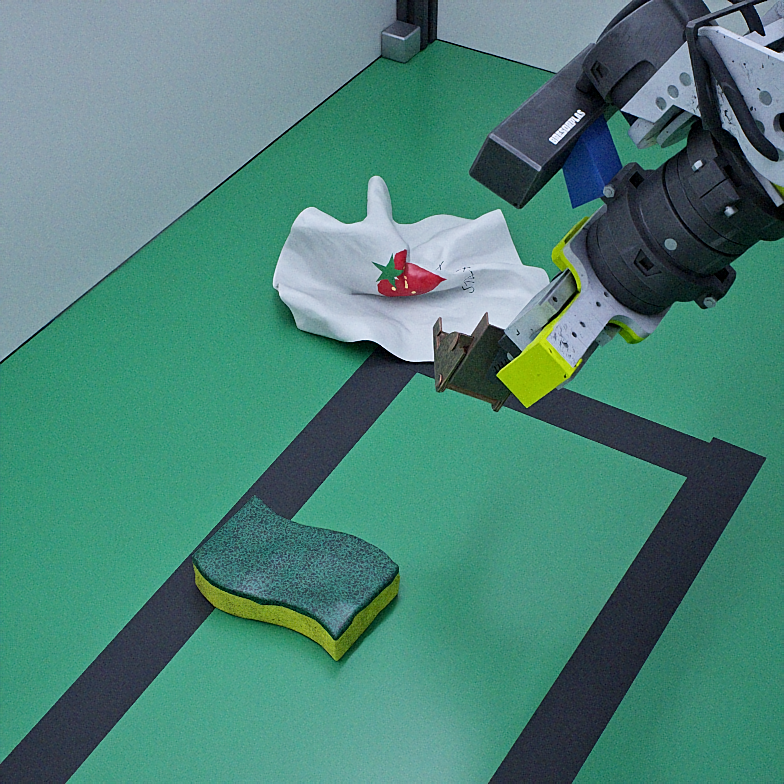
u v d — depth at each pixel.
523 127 0.633
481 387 0.765
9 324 0.994
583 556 0.867
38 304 1.015
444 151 1.211
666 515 0.893
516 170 0.623
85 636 0.818
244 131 1.175
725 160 0.611
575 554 0.868
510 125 0.630
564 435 0.948
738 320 1.041
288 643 0.816
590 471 0.922
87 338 1.021
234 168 1.182
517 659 0.808
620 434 0.948
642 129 0.632
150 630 0.822
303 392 0.979
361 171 1.187
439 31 1.356
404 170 1.189
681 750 0.762
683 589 0.847
